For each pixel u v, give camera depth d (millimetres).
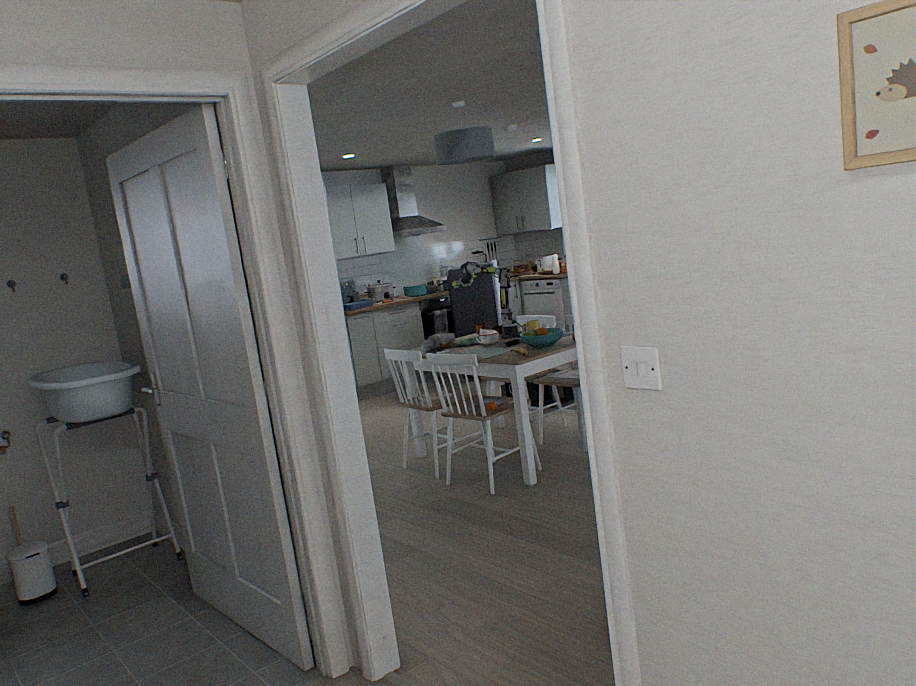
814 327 1137
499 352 4448
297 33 2108
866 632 1170
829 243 1095
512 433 5353
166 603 3376
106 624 3252
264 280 2393
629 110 1314
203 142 2408
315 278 2359
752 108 1143
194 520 3259
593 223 1426
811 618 1239
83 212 4099
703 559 1385
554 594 2965
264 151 2396
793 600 1258
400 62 3396
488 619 2845
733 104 1165
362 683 2543
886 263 1041
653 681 1546
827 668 1235
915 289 1019
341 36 1926
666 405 1380
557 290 8100
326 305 2387
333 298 2403
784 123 1110
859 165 1027
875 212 1038
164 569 3770
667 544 1444
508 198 8798
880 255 1045
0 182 3841
